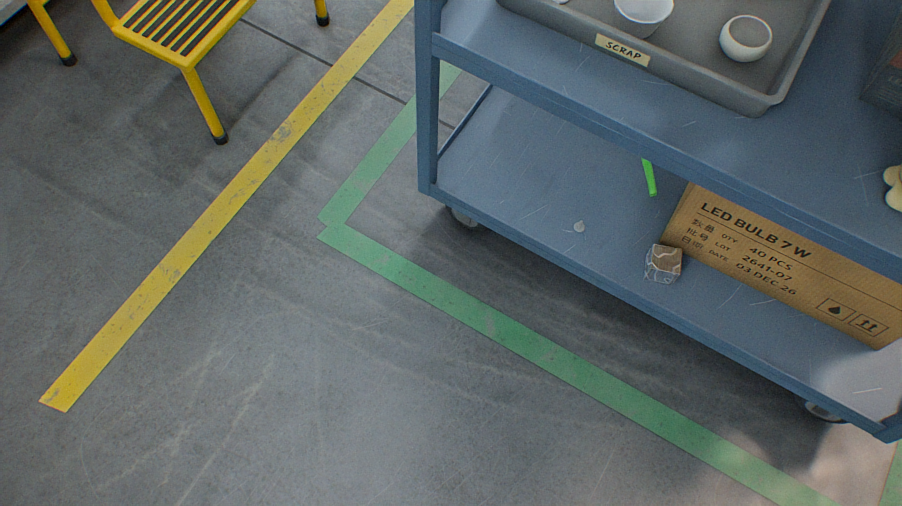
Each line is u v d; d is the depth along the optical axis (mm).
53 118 1440
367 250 1326
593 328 1270
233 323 1256
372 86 1499
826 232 796
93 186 1372
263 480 1139
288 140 1431
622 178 1243
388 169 1408
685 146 847
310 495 1131
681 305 1139
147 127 1437
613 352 1251
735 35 913
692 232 1120
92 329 1243
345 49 1542
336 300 1280
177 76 1497
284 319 1262
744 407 1214
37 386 1196
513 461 1163
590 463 1165
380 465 1154
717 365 1246
